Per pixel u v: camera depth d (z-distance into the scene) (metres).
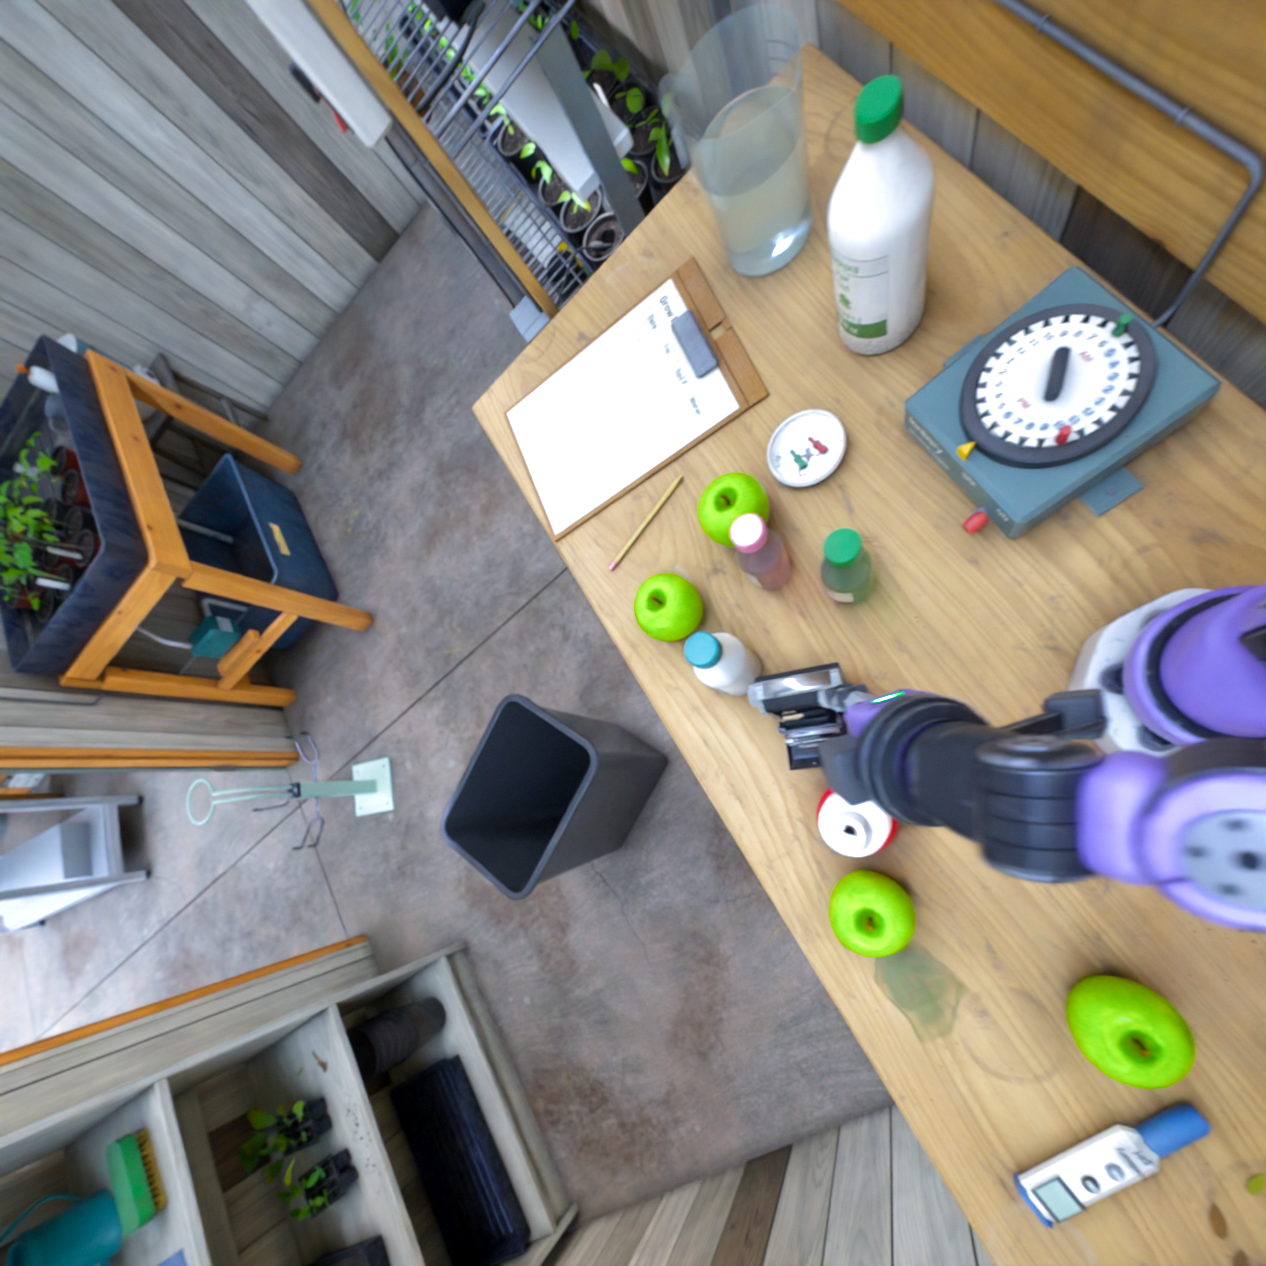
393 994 1.797
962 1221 0.886
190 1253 0.971
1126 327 0.441
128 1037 1.363
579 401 0.729
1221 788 0.148
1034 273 0.527
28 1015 3.035
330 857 2.139
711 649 0.487
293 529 2.222
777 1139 1.394
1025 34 0.433
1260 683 0.323
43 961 3.010
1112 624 0.446
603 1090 1.599
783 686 0.473
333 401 2.333
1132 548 0.481
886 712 0.276
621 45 1.164
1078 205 0.506
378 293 2.264
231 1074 1.480
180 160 1.780
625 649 0.679
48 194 1.705
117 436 1.643
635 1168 1.542
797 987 1.401
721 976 1.482
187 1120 1.338
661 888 1.570
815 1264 0.973
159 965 2.558
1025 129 0.483
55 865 2.517
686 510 0.659
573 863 1.339
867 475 0.576
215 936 2.401
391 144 0.634
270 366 2.385
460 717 1.921
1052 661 0.499
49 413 1.662
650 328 0.692
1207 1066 0.438
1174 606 0.390
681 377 0.669
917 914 0.528
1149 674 0.390
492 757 1.287
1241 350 0.462
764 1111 1.412
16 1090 1.178
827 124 0.622
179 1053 1.422
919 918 0.527
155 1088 1.049
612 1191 1.565
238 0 1.586
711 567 0.640
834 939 0.557
